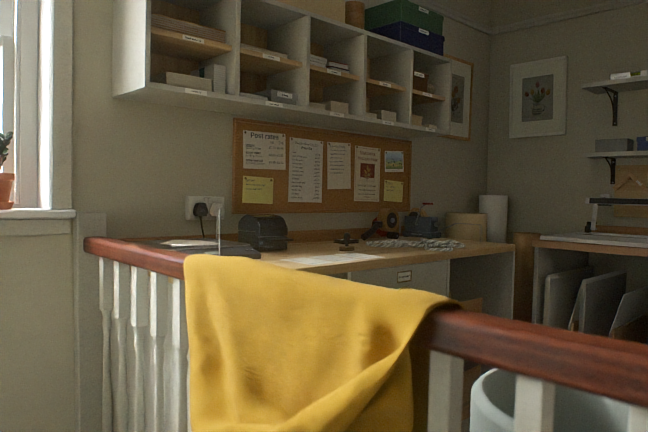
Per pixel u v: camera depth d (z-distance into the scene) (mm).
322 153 2302
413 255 1829
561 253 2559
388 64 2413
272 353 880
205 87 1677
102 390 1656
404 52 2344
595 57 2793
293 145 2188
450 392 648
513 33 3138
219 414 961
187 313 1081
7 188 1498
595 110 2799
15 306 1517
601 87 2611
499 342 579
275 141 2123
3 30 1636
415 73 2393
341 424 695
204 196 1893
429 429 669
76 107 1609
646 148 2488
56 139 1556
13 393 1521
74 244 1610
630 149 2597
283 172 2160
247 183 2040
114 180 1701
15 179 1616
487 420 825
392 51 2359
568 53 2899
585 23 2827
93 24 1631
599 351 505
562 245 2269
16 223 1496
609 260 2726
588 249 2188
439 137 2919
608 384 494
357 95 2142
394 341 685
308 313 812
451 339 625
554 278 2409
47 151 1574
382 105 2444
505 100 3186
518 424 580
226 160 1988
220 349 1016
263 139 2082
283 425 759
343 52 2198
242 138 2016
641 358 478
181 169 1863
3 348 1499
